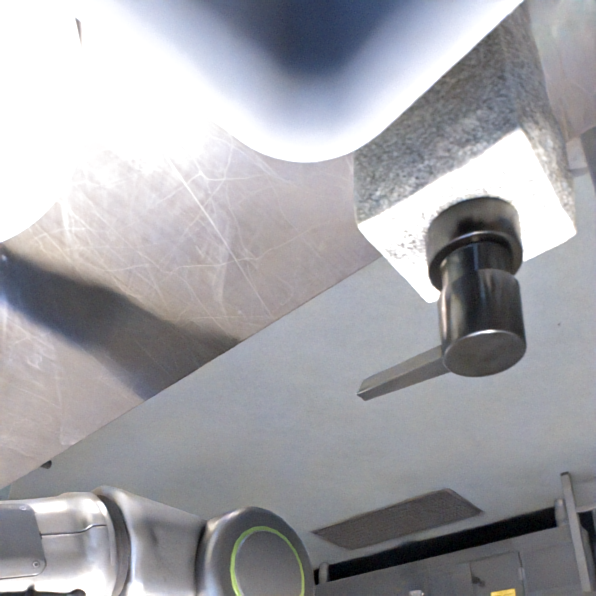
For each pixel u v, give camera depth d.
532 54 0.270
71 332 0.518
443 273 0.249
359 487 2.663
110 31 0.182
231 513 0.448
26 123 0.342
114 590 0.400
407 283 1.610
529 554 2.662
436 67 0.188
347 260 0.439
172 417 2.219
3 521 0.363
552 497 2.687
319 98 0.209
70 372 0.567
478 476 2.539
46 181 0.363
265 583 0.442
